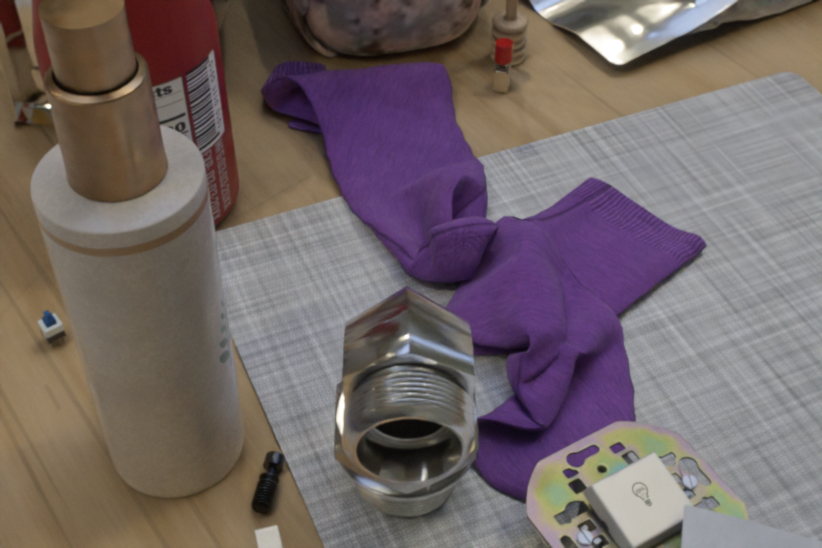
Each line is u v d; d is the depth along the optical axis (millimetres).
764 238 560
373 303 529
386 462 374
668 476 422
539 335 473
